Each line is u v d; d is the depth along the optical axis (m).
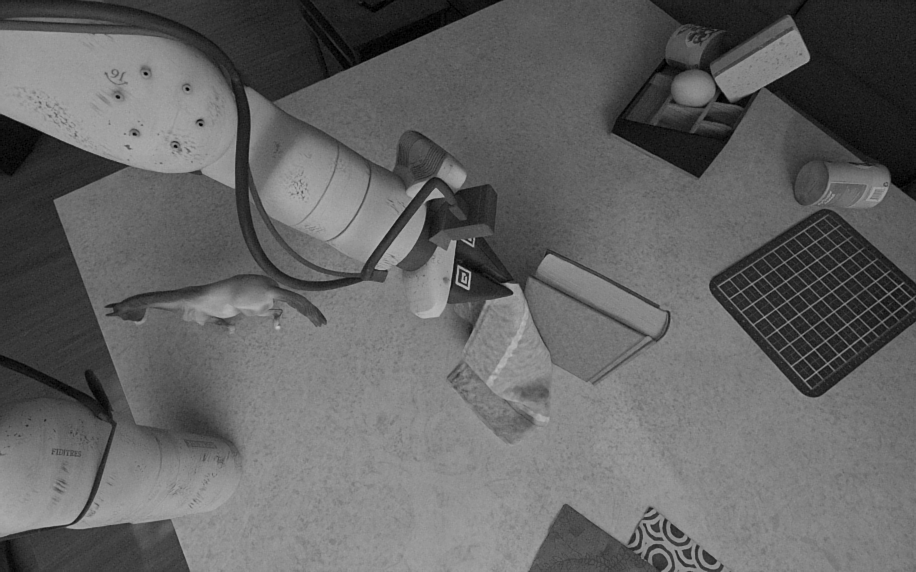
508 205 0.757
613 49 0.924
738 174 0.791
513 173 0.786
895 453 0.597
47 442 0.307
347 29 1.442
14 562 1.292
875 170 0.704
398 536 0.549
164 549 1.311
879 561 0.544
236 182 0.242
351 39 1.423
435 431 0.601
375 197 0.303
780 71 0.704
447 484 0.574
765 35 0.674
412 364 0.639
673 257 0.719
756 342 0.658
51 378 0.359
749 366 0.645
